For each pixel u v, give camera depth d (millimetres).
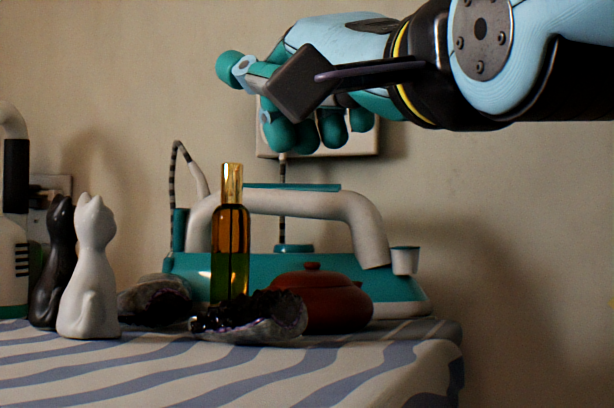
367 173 1129
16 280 1134
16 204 1221
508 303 1027
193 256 1019
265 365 588
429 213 1089
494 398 1007
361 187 1128
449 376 589
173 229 1049
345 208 985
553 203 1031
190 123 1233
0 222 1151
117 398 461
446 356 641
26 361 586
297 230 1148
